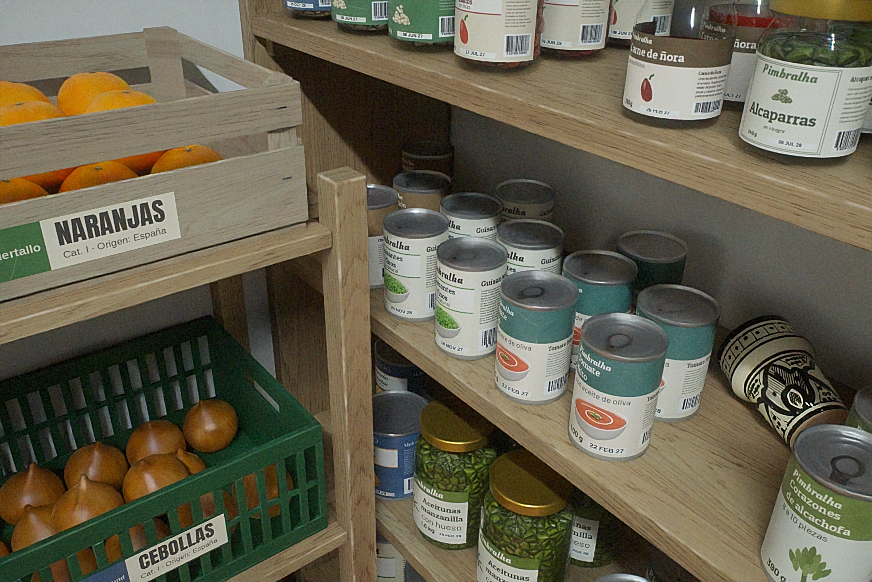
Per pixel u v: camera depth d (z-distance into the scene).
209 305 1.095
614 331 0.667
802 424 0.660
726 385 0.782
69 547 0.716
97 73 0.739
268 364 1.204
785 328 0.724
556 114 0.572
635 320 0.684
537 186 0.970
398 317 0.882
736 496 0.642
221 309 1.066
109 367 1.035
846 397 0.767
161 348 1.027
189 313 1.079
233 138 0.812
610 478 0.659
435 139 1.171
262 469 0.829
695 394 0.719
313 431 0.854
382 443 1.025
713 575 0.581
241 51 0.977
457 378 0.786
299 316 1.142
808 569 0.533
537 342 0.712
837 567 0.522
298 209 0.723
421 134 1.150
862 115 0.453
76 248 0.607
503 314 0.724
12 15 0.806
